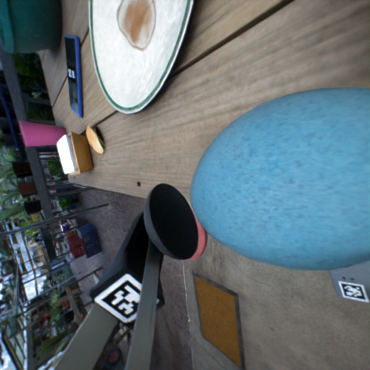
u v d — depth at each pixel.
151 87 0.163
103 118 0.295
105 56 0.221
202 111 0.143
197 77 0.140
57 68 0.432
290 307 0.824
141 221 0.078
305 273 0.743
